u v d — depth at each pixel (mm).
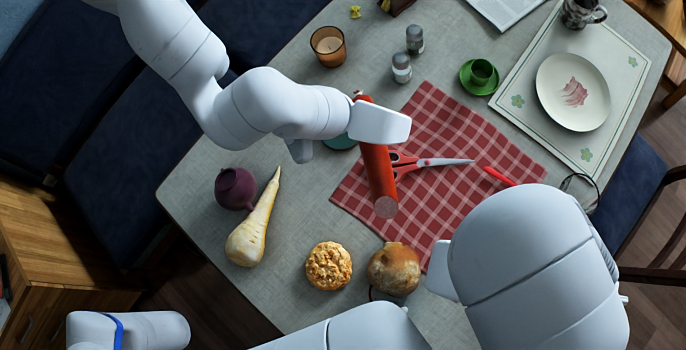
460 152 847
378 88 906
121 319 615
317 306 811
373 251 823
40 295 1005
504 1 911
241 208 825
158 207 1261
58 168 1432
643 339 1295
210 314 1574
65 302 1140
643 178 1027
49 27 992
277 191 880
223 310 1571
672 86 1395
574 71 844
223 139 454
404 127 625
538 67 865
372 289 805
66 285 1119
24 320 983
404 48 922
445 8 935
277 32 1339
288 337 192
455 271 180
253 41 1342
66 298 1134
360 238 833
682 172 942
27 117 1100
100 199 1285
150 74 1377
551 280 149
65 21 1027
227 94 439
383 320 175
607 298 147
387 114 594
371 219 838
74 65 1157
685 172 928
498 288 159
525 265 154
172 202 908
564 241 154
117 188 1283
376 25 946
